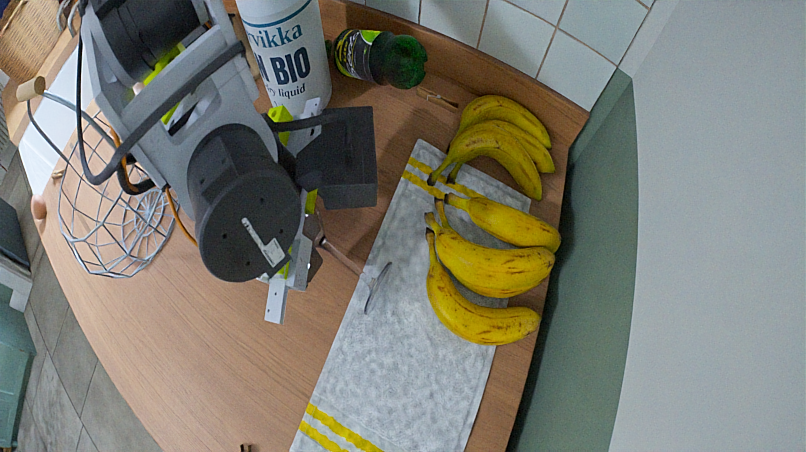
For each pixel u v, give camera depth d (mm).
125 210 405
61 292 1188
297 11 315
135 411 302
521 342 356
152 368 326
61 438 880
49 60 617
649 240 223
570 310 347
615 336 234
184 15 133
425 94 473
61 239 383
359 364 343
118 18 103
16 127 510
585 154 448
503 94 458
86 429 942
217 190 124
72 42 656
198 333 349
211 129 152
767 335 73
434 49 460
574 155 483
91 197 416
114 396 1038
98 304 349
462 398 330
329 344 354
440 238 341
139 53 122
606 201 334
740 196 116
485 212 344
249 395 327
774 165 86
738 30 121
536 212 418
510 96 453
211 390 325
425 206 414
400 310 366
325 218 410
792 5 57
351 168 236
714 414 95
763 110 97
